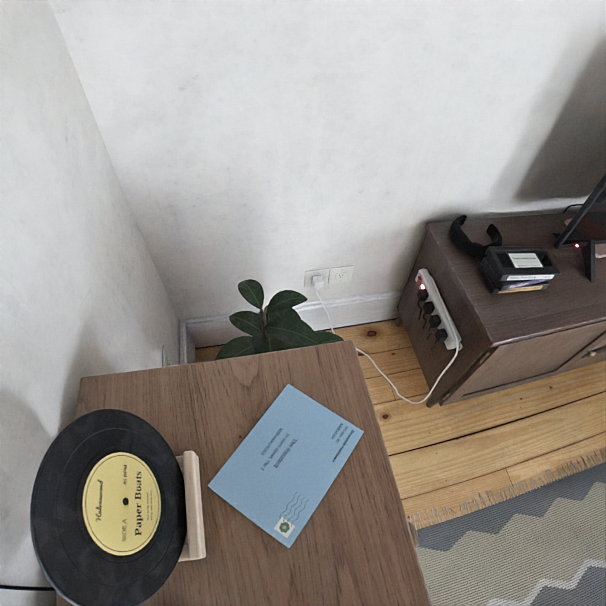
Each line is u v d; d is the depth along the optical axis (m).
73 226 0.530
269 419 0.428
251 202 0.906
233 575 0.324
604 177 0.741
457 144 0.874
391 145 0.845
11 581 0.272
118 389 0.441
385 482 0.389
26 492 0.324
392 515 0.366
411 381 1.343
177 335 1.187
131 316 0.761
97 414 0.296
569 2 0.616
